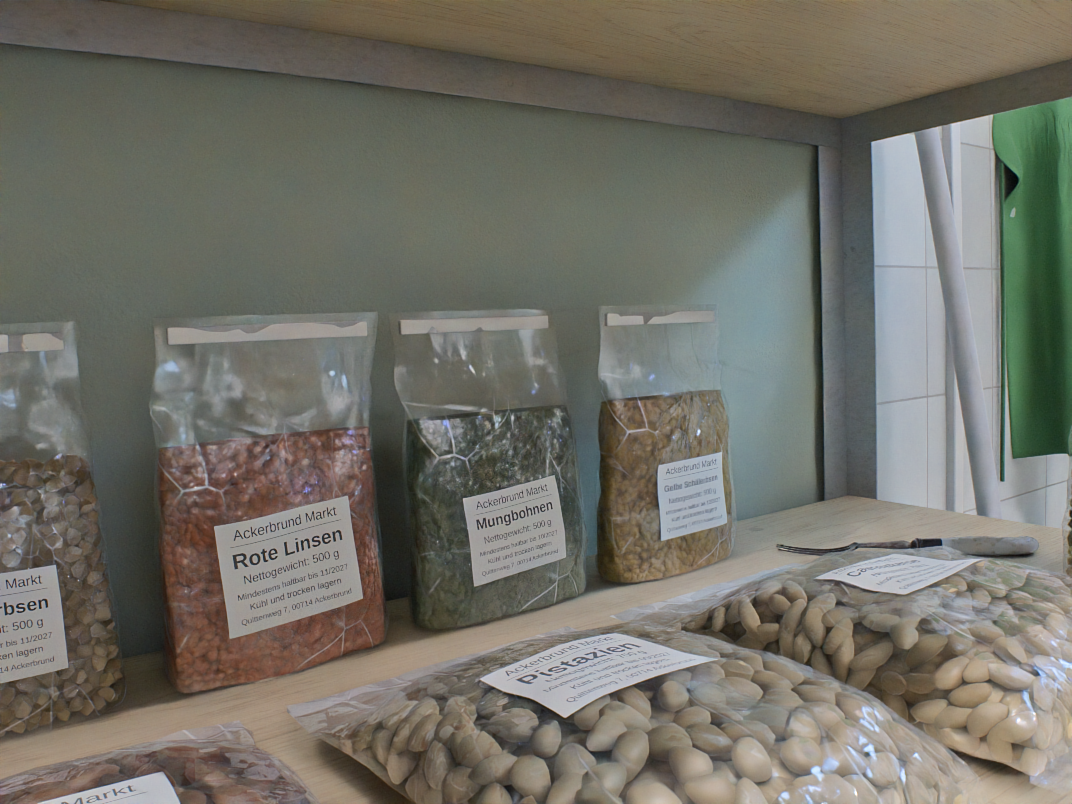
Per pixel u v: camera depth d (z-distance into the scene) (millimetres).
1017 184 1014
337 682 448
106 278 491
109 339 494
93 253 487
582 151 679
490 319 556
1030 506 1113
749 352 797
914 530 710
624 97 684
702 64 647
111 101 488
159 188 505
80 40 465
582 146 679
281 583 452
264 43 522
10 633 381
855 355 852
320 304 565
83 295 485
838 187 845
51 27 456
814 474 859
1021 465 1093
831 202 840
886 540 683
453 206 617
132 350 501
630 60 631
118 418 498
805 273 838
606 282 699
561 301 674
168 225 509
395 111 588
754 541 702
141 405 505
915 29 578
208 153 520
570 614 542
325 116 561
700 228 755
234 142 529
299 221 554
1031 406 1063
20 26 448
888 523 740
